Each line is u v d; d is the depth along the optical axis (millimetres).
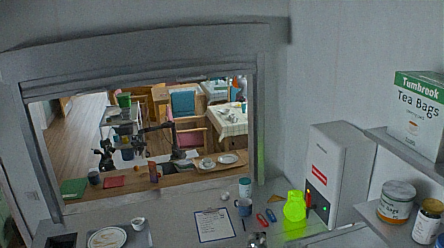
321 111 1902
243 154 2978
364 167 1480
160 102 5284
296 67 2105
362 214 1208
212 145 5347
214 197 2350
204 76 1915
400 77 965
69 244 2216
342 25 1539
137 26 1780
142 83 1853
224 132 4120
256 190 2433
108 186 2461
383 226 1138
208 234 1973
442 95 813
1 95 1630
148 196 2351
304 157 2225
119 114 4070
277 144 2489
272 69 2208
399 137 1019
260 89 2150
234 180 2562
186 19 1865
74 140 5619
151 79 1863
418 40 1105
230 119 4269
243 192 2312
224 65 2009
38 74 1537
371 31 1346
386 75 1317
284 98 2339
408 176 1293
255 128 2355
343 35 1550
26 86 1613
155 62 1845
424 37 1074
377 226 1140
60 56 1545
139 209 2204
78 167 4667
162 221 2088
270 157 2518
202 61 1944
